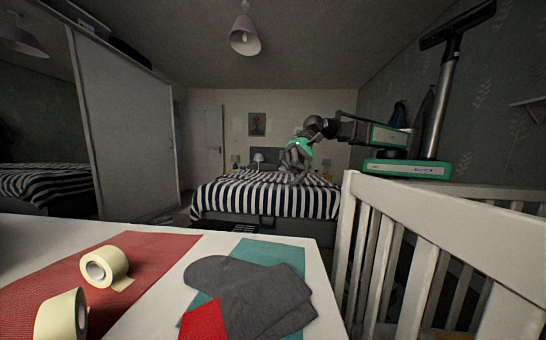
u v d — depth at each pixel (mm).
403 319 235
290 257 269
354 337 445
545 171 770
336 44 1775
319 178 1803
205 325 154
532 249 115
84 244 282
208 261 246
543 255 110
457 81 1196
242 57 2086
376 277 306
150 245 287
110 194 1429
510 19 922
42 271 216
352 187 425
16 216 381
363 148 2613
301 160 435
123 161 1528
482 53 1049
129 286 199
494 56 986
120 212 1525
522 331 120
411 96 1641
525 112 827
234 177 1644
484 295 483
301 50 1900
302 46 1830
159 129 1937
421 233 207
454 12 1245
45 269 220
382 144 655
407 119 1679
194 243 298
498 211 134
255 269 232
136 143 1651
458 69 1194
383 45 1761
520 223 121
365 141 604
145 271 225
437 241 185
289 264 251
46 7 986
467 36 1144
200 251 276
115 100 1431
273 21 1503
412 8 1319
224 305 174
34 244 277
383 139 650
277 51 1936
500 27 964
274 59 2101
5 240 285
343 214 462
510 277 125
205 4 1358
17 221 357
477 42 1080
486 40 1031
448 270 1180
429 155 752
